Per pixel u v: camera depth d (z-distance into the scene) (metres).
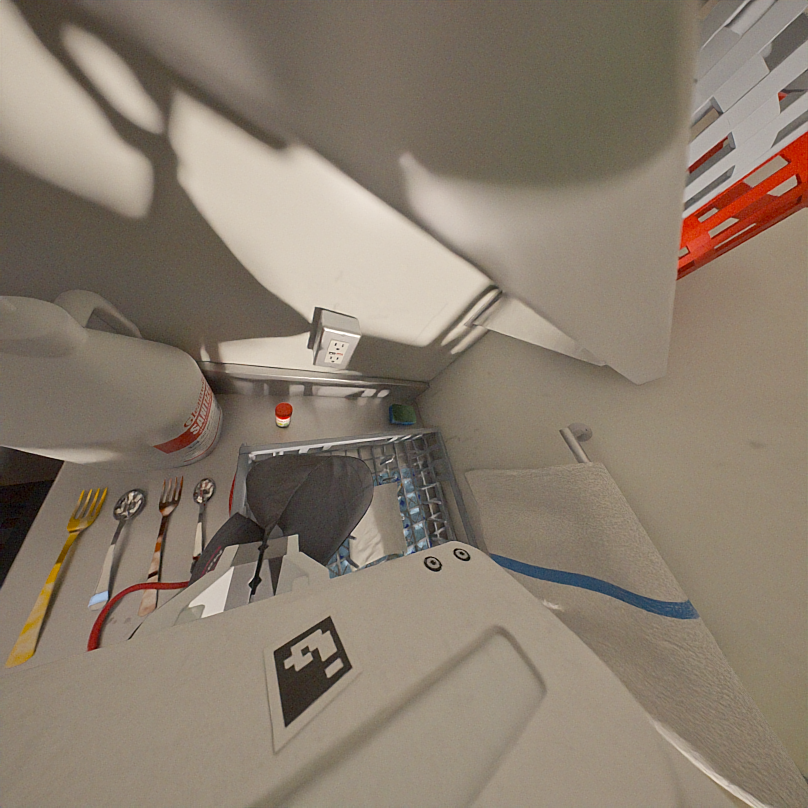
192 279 0.234
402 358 0.510
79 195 0.159
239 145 0.157
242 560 0.079
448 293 0.351
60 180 0.151
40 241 0.176
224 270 0.234
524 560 0.320
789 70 0.076
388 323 0.382
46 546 0.241
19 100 0.121
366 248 0.251
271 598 0.057
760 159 0.097
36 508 0.533
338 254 0.249
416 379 0.648
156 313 0.259
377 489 0.483
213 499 0.338
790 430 0.195
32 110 0.124
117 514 0.277
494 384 0.477
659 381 0.266
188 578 0.285
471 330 0.472
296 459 0.213
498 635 0.057
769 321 0.206
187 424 0.258
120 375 0.189
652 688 0.207
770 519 0.201
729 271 0.226
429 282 0.320
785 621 0.192
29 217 0.163
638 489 0.278
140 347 0.211
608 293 0.054
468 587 0.071
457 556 0.087
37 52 0.110
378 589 0.065
